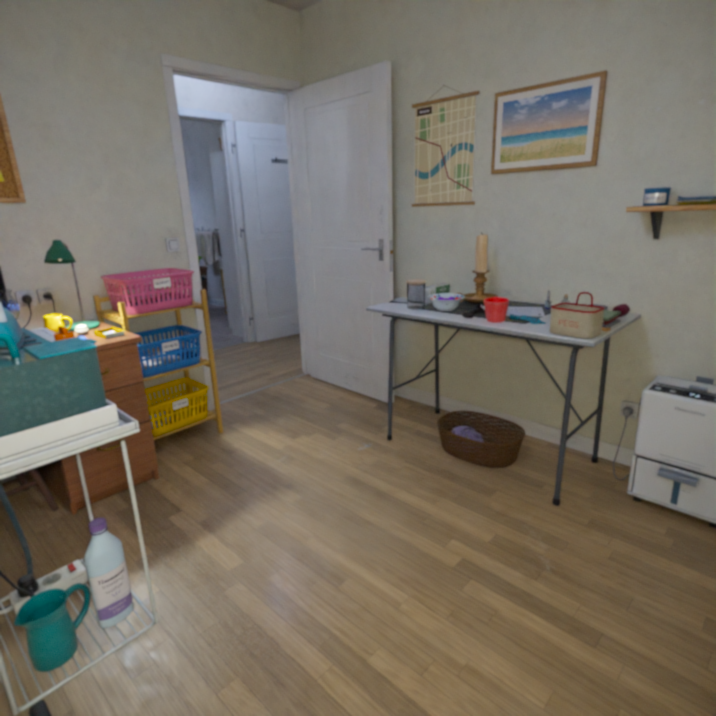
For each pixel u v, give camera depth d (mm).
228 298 5102
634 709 1278
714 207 1824
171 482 2403
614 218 2211
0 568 1865
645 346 2245
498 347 2768
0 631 1584
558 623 1535
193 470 2506
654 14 1953
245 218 4515
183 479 2425
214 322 5832
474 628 1525
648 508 2083
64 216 2451
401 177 2957
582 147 2215
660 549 1842
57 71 2330
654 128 2034
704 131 1927
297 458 2588
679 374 2178
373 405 3242
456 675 1377
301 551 1888
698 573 1723
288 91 3287
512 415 2809
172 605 1655
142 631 1069
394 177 2993
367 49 2915
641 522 1995
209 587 1726
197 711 1306
